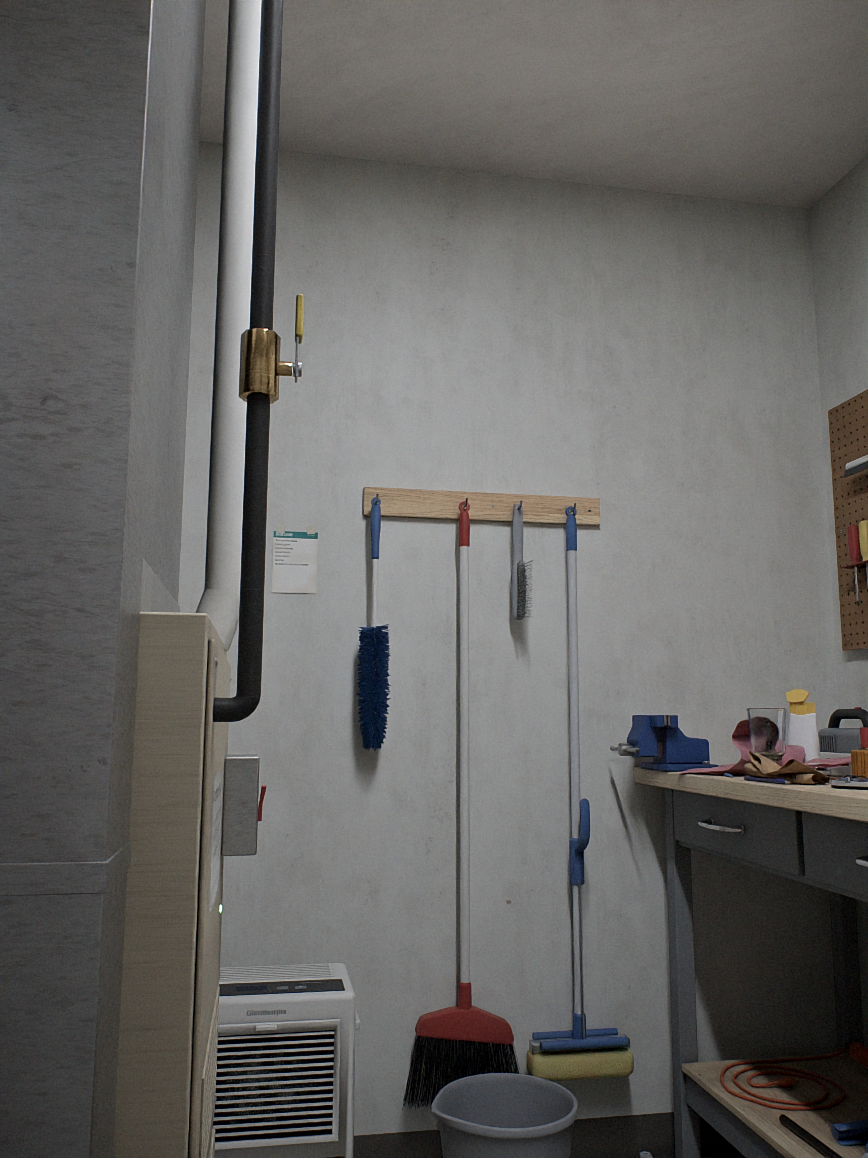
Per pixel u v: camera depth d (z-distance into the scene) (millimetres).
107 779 609
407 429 2293
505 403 2349
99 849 602
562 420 2370
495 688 2239
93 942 593
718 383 2466
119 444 642
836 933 2217
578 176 2448
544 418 2362
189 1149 724
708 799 1989
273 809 2107
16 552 619
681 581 2365
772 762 1743
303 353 2274
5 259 646
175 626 767
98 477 636
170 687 759
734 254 2532
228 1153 1697
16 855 593
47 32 675
